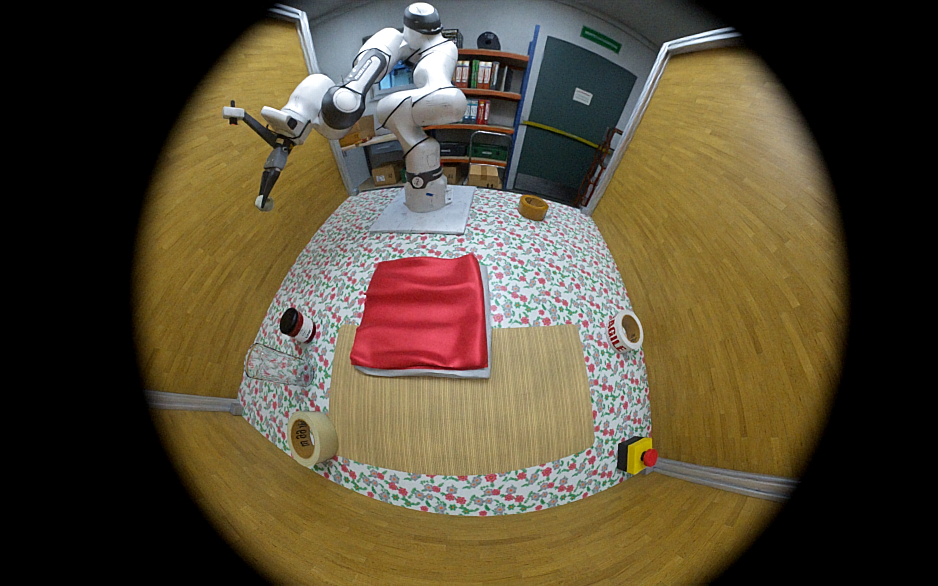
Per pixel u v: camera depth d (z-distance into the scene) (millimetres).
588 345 355
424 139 315
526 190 2179
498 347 330
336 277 359
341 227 462
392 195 581
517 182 2080
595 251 537
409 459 195
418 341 298
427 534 91
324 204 443
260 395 146
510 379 300
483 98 1082
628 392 299
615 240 522
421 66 165
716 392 120
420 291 344
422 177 402
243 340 162
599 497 154
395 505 135
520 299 395
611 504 124
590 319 392
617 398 291
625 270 474
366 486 143
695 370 183
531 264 454
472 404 269
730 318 124
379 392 250
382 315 323
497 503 168
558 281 438
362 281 365
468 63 590
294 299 299
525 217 565
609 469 200
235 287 143
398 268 371
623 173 417
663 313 307
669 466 133
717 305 155
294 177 255
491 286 403
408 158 348
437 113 246
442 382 282
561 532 95
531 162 1787
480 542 89
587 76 677
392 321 318
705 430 110
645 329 366
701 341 184
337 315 310
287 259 325
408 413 242
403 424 229
